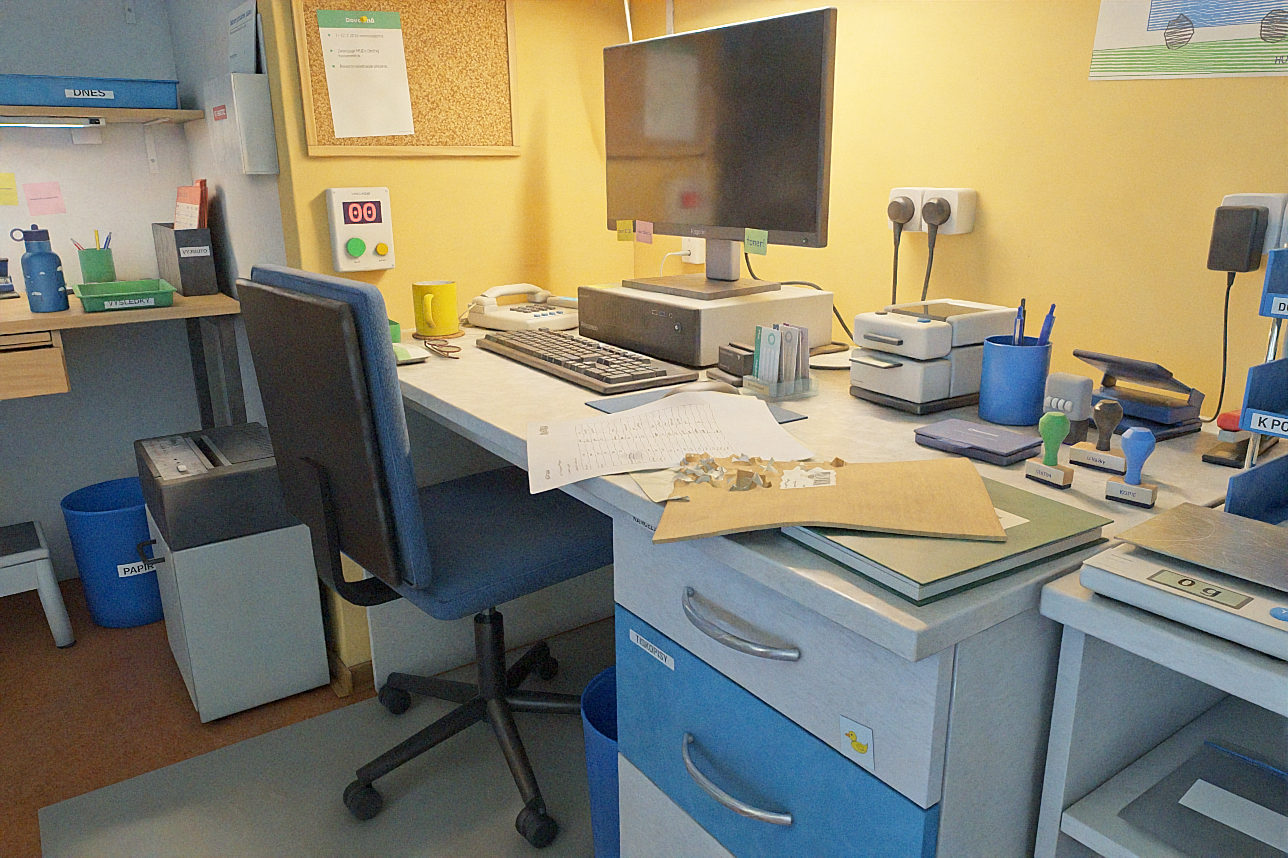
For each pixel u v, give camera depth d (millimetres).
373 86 1658
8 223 2185
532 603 2060
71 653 2056
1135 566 646
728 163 1449
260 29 1609
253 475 1716
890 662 681
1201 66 1065
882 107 1445
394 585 1261
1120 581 633
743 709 843
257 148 1646
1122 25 1128
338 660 1919
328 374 1220
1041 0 1207
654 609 942
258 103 1631
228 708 1787
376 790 1591
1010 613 673
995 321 1152
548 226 1937
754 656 816
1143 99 1124
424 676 1941
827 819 771
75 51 2186
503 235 1882
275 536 1765
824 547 727
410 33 1675
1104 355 1034
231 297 2222
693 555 867
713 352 1392
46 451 2334
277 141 1656
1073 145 1205
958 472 841
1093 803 749
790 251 1666
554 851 1445
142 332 2399
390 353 1169
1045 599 674
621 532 970
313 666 1869
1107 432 915
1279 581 601
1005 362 1063
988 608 654
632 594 973
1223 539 668
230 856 1441
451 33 1718
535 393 1257
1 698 1883
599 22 1900
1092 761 755
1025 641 704
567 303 1792
